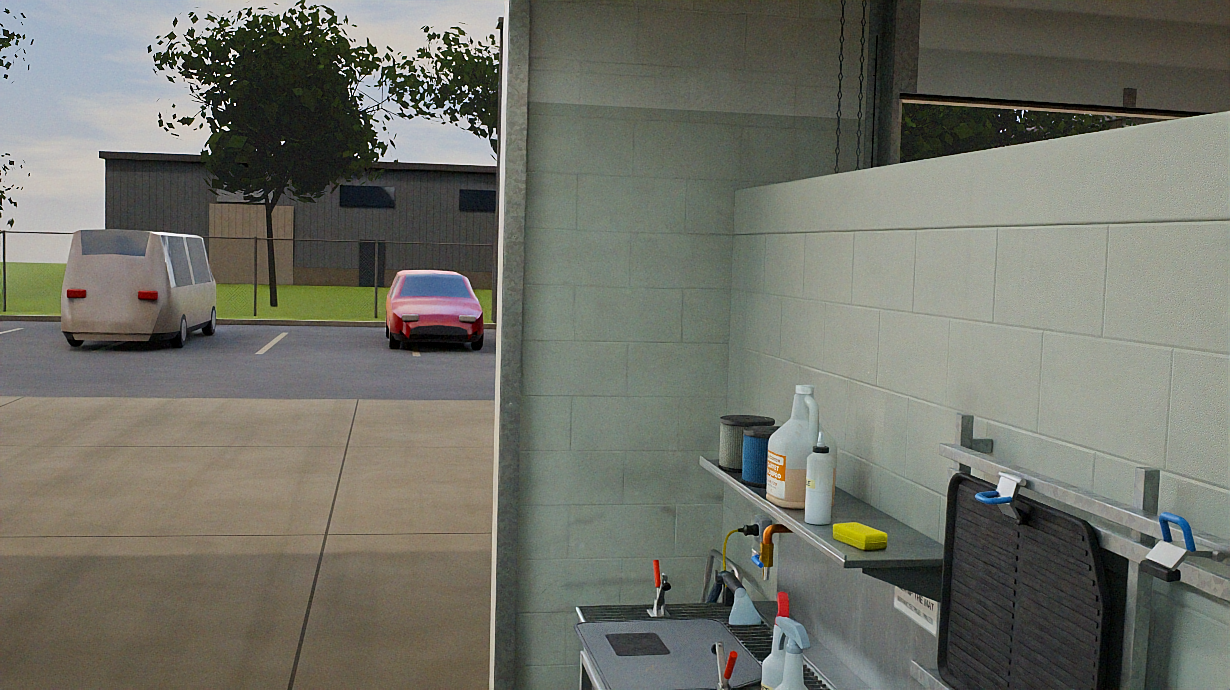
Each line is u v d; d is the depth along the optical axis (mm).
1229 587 1669
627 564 4553
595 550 4526
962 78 4558
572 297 4431
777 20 4485
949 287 2747
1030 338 2392
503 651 4422
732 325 4512
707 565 4336
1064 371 2267
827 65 4534
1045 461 2328
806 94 4527
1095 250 2170
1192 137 1902
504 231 4360
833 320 3474
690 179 4475
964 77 4559
